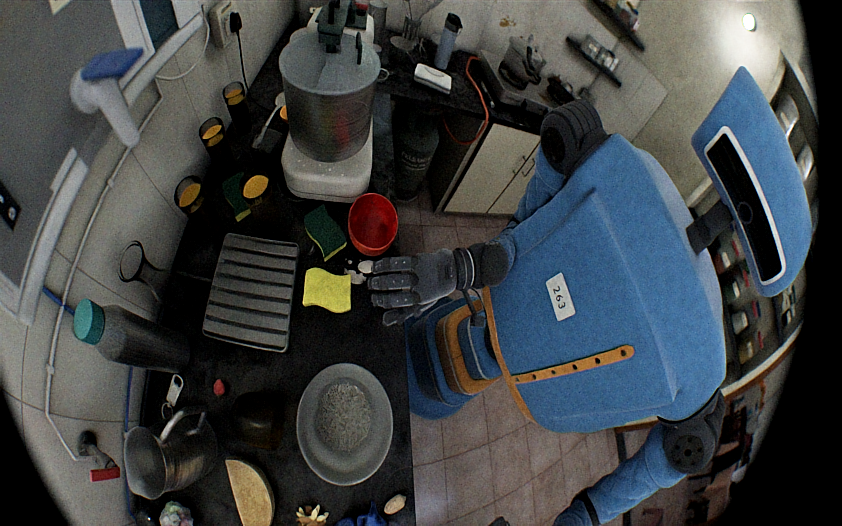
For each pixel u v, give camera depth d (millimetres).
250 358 342
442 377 706
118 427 123
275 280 422
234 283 391
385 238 535
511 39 1029
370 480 274
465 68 1264
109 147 203
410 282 319
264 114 698
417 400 846
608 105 1413
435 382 707
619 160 246
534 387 334
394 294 319
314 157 481
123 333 152
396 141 1342
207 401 268
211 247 430
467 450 850
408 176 1432
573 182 312
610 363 205
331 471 246
